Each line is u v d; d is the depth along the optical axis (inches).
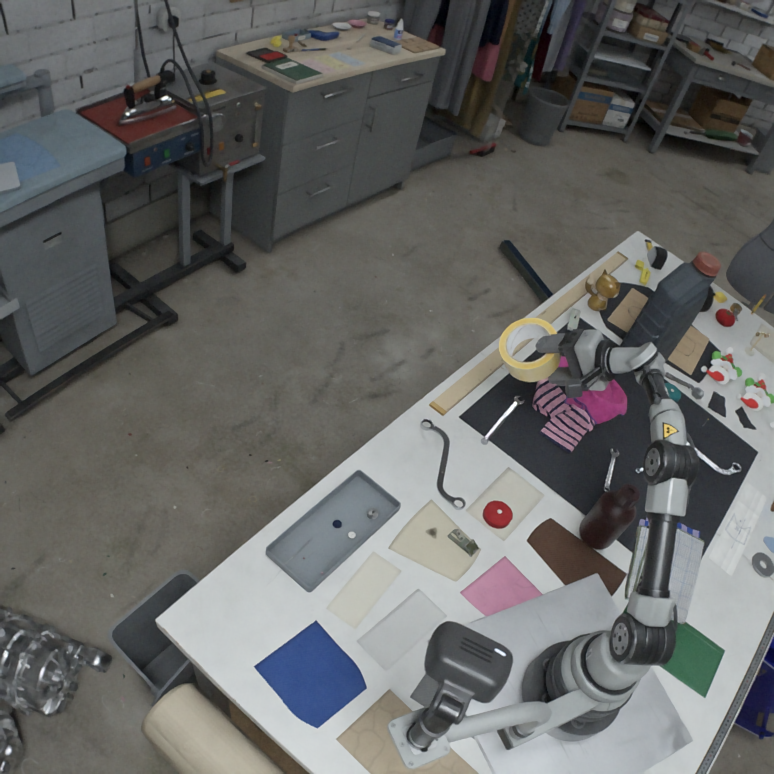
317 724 41.75
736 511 60.51
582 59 167.01
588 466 59.10
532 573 51.77
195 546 84.37
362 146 116.54
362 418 102.03
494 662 26.22
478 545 52.07
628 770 43.77
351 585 47.80
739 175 196.35
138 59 77.51
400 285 121.24
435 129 151.50
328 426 99.76
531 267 130.55
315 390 103.00
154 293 107.10
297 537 48.78
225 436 94.65
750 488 62.70
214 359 101.98
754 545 58.77
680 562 54.55
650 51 176.94
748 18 170.66
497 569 51.25
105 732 68.78
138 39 81.66
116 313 99.94
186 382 98.33
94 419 90.99
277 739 40.64
